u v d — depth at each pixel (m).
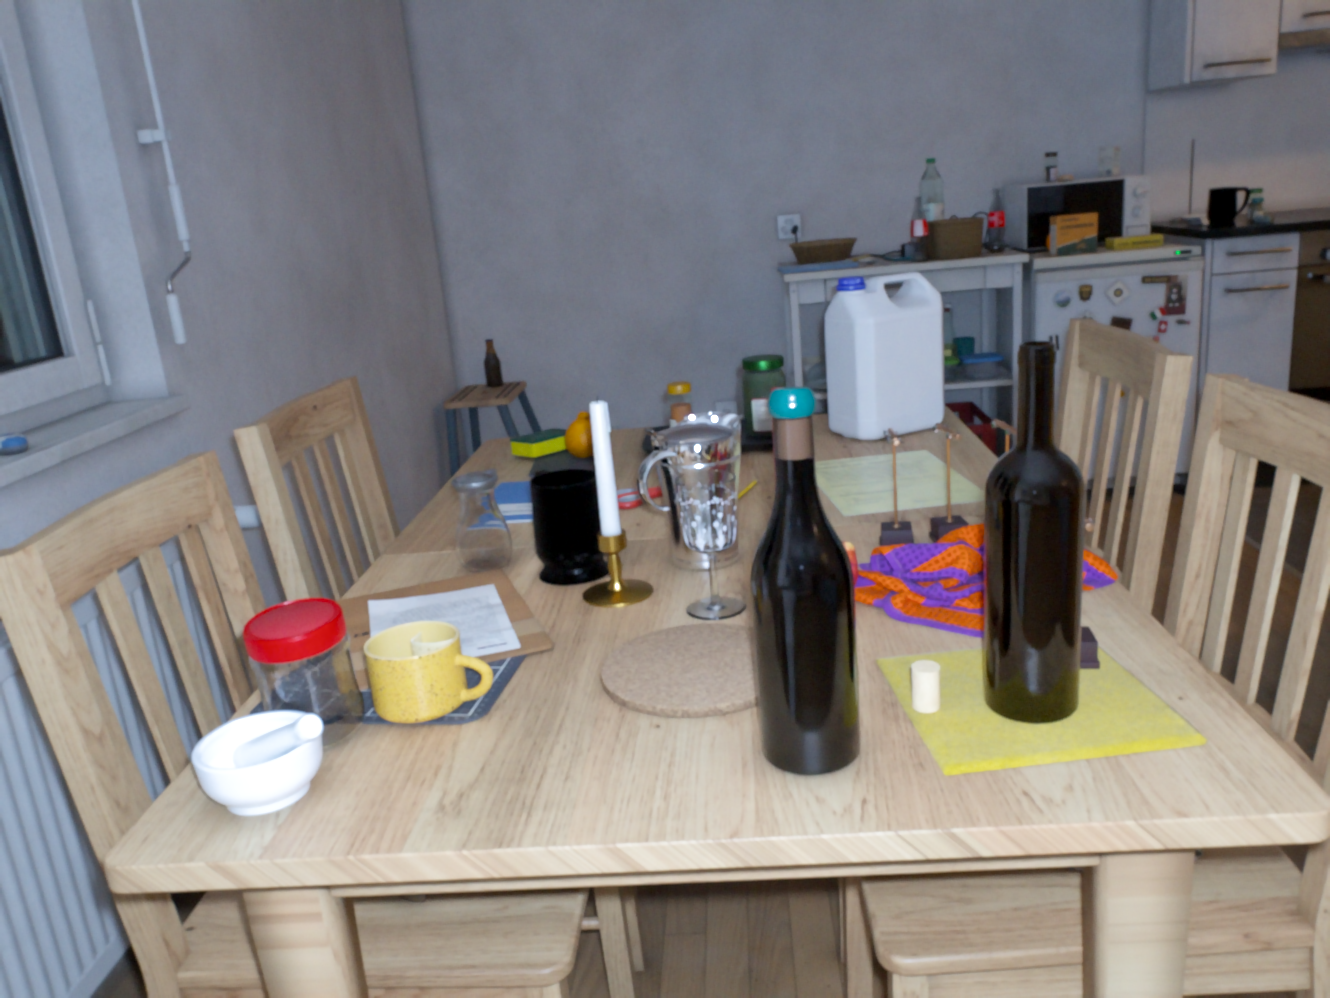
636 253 4.177
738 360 4.275
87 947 1.577
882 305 1.801
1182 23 3.564
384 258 3.561
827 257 3.870
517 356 4.319
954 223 3.741
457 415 4.340
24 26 1.968
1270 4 3.500
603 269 4.202
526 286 4.237
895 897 1.130
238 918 1.196
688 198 4.107
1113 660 0.976
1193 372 3.596
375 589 1.347
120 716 1.698
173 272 2.115
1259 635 1.189
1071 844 0.754
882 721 0.913
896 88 3.955
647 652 1.067
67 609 1.088
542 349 4.306
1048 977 1.063
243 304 2.513
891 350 1.810
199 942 1.161
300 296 2.847
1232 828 0.744
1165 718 0.871
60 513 1.791
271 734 0.863
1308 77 3.862
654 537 1.447
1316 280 3.518
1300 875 1.107
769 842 0.767
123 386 2.155
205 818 0.860
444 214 4.175
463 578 1.343
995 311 4.165
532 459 1.942
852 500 1.526
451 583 1.328
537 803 0.837
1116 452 3.688
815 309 4.201
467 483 1.341
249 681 2.142
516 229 4.176
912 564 1.167
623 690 0.990
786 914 1.813
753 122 4.016
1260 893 1.086
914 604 1.140
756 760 0.870
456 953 1.107
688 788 0.839
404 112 3.901
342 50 3.298
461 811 0.836
